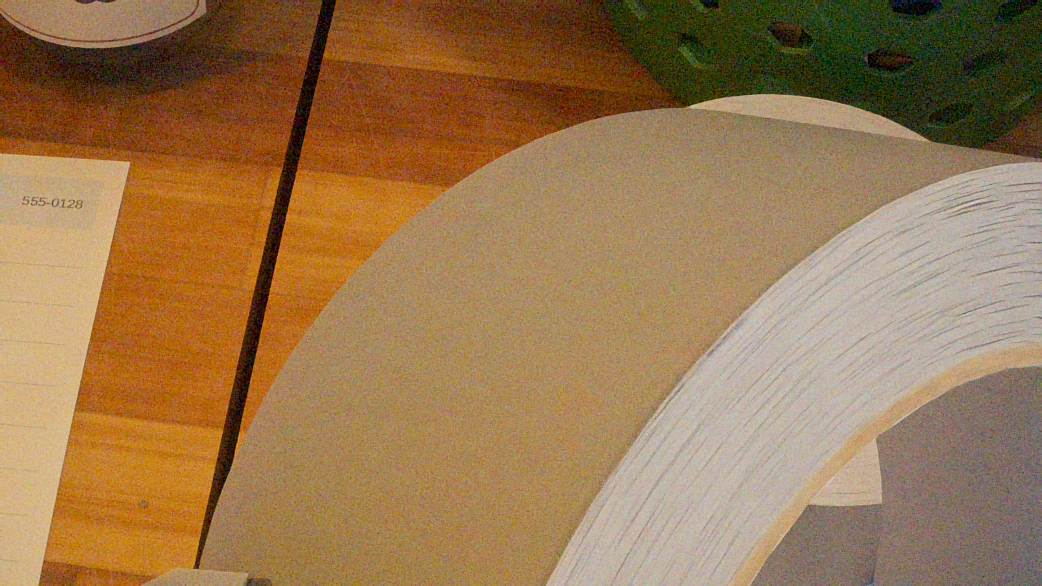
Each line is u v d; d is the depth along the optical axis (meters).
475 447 0.123
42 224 0.413
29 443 0.376
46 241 0.410
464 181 0.156
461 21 0.465
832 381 0.122
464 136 0.440
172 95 0.442
